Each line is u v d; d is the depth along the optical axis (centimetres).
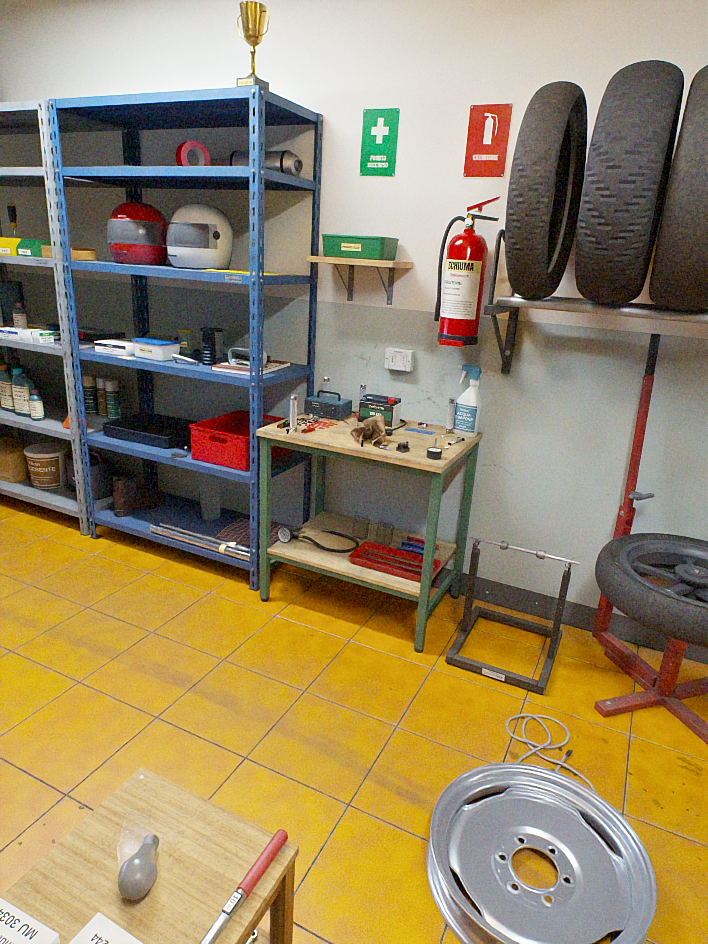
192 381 306.2
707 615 172.5
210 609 250.8
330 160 244.2
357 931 134.4
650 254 195.9
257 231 217.3
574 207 206.5
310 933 133.8
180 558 290.1
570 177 200.7
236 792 167.1
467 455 254.0
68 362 277.1
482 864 147.2
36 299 337.7
